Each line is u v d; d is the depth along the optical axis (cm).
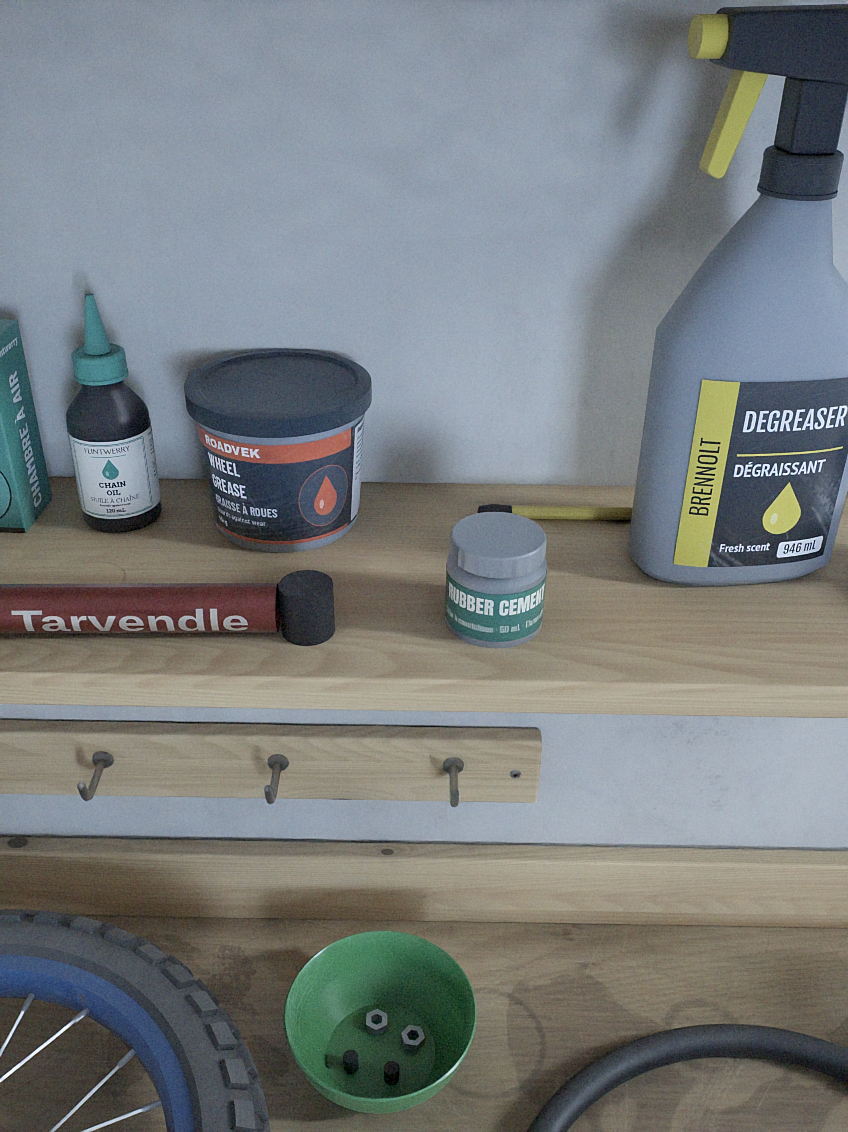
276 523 56.5
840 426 51.0
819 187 45.9
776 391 49.3
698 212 56.9
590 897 81.8
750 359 48.4
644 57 52.9
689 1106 70.9
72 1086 71.5
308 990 74.3
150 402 62.9
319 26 52.4
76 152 55.6
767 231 46.9
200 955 80.6
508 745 74.4
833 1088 72.1
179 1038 65.6
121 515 58.8
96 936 71.7
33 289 59.4
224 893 82.0
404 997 76.6
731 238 48.3
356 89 53.9
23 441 58.4
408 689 48.7
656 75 53.4
